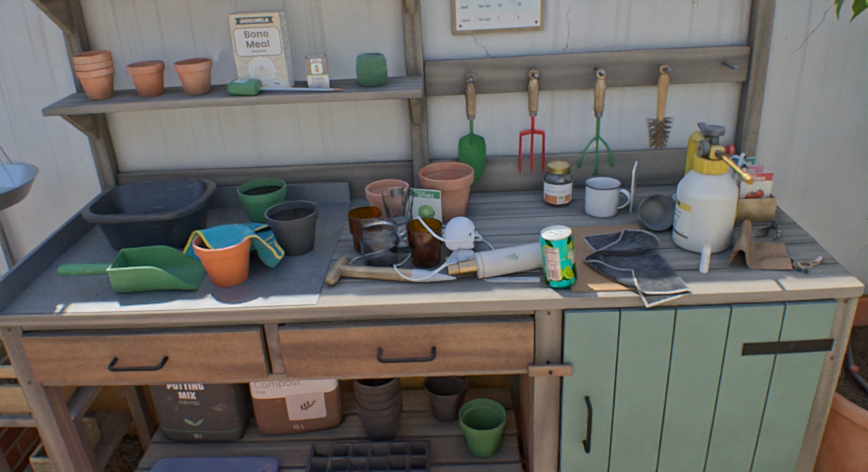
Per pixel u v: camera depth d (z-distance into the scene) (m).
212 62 1.723
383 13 1.667
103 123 1.762
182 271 1.469
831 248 1.920
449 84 1.699
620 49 1.696
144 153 1.829
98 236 1.684
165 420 1.894
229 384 1.842
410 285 1.380
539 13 1.648
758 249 1.439
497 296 1.323
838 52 1.687
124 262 1.448
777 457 1.458
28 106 1.776
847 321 1.332
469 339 1.340
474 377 2.128
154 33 1.694
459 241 1.380
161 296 1.388
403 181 1.672
